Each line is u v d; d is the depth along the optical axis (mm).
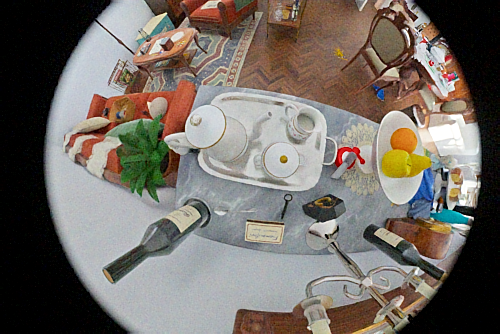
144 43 885
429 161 155
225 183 360
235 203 358
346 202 357
